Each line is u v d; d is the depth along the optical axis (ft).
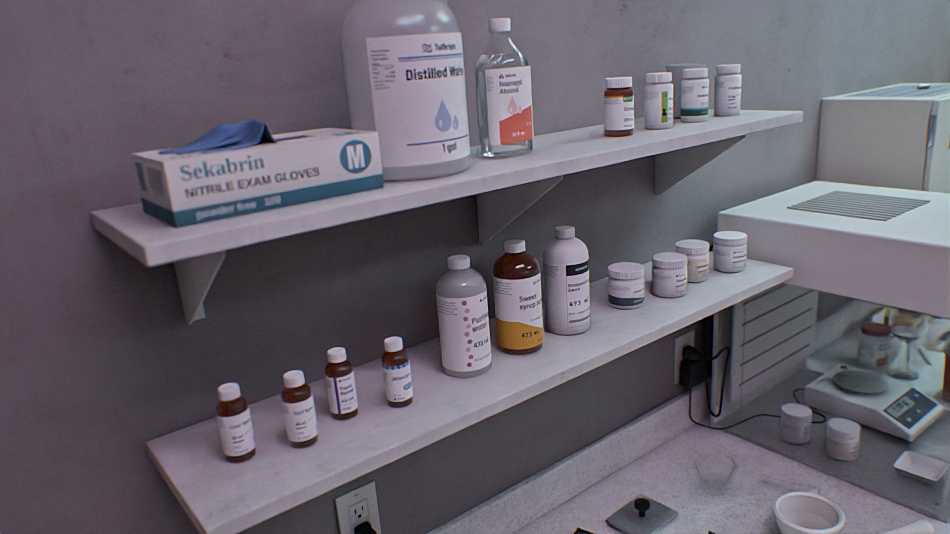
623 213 4.590
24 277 2.570
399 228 3.537
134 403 2.896
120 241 2.317
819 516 4.192
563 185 4.199
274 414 3.094
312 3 3.043
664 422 5.242
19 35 2.425
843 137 5.821
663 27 4.489
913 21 6.693
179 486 2.606
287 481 2.588
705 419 5.578
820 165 6.026
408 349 3.679
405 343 3.695
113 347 2.804
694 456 5.097
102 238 2.705
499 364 3.425
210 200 2.304
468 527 4.162
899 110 5.443
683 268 4.102
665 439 5.294
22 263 2.557
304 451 2.780
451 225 3.736
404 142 2.733
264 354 3.212
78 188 2.623
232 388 2.680
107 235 2.481
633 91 4.427
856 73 6.189
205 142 2.557
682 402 5.343
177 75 2.762
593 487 4.825
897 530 4.087
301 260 3.238
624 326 3.773
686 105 4.038
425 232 3.640
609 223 4.523
